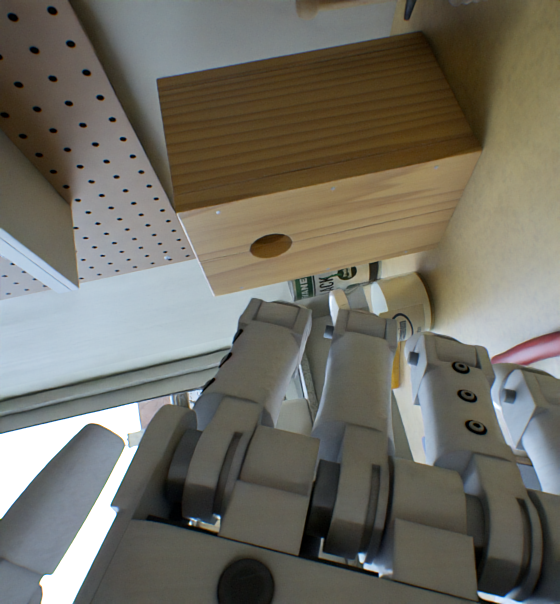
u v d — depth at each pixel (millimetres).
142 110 430
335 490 63
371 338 98
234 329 1134
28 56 330
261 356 86
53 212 450
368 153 299
